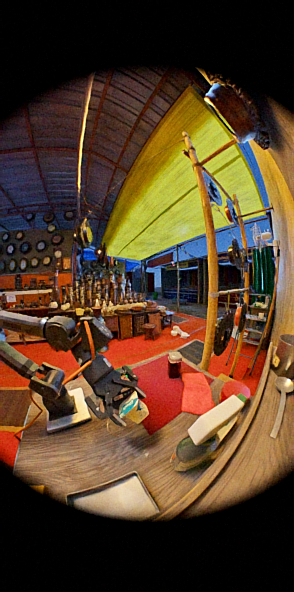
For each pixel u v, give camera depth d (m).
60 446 0.091
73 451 0.092
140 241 3.806
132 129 0.640
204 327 2.723
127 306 2.600
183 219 2.333
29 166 0.696
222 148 0.250
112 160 1.208
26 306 1.603
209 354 0.473
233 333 2.142
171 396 0.317
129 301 2.660
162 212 2.152
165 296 9.004
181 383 0.378
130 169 1.228
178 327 2.645
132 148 0.959
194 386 0.329
